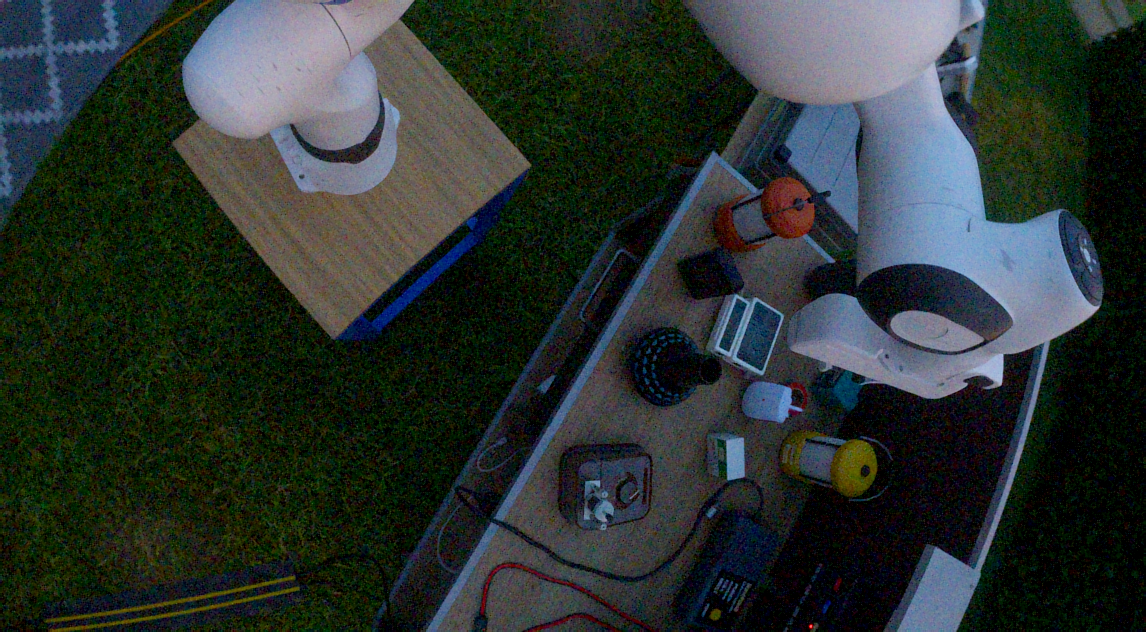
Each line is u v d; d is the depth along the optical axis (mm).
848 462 670
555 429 674
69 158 959
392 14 396
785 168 985
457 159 744
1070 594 1750
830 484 691
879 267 305
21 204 891
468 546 1032
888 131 324
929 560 490
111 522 951
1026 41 2781
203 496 1067
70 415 937
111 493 966
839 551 698
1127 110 2698
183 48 1090
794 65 163
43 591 834
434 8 1356
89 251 984
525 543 649
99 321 986
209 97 313
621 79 1572
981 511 542
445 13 1377
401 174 712
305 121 432
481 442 1060
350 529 1196
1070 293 253
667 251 752
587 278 1171
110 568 937
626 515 654
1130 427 1902
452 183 739
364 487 1214
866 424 806
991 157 2368
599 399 700
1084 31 3479
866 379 541
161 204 1069
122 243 1022
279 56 329
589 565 678
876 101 298
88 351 972
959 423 648
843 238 1060
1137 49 2716
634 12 1608
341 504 1200
